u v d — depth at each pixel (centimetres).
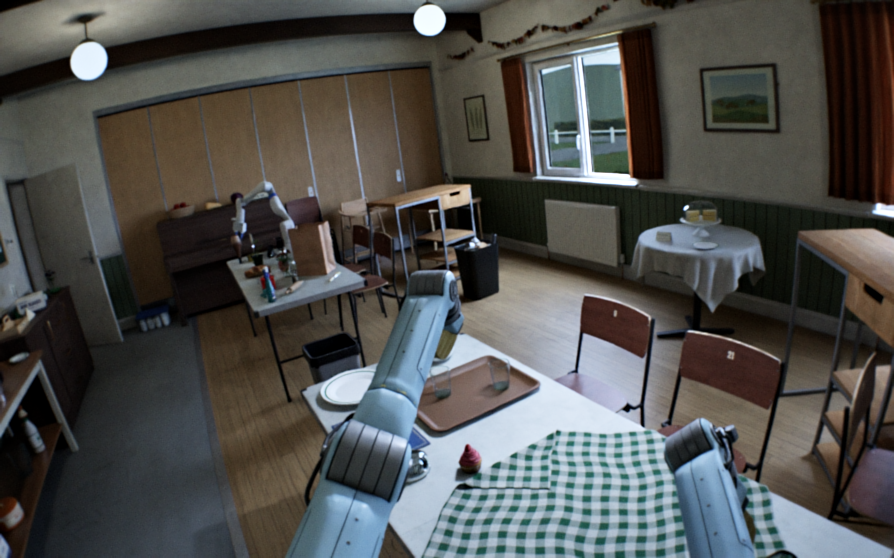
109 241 491.0
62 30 277.4
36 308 304.5
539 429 142.1
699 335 166.7
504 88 543.8
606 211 457.5
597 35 403.7
